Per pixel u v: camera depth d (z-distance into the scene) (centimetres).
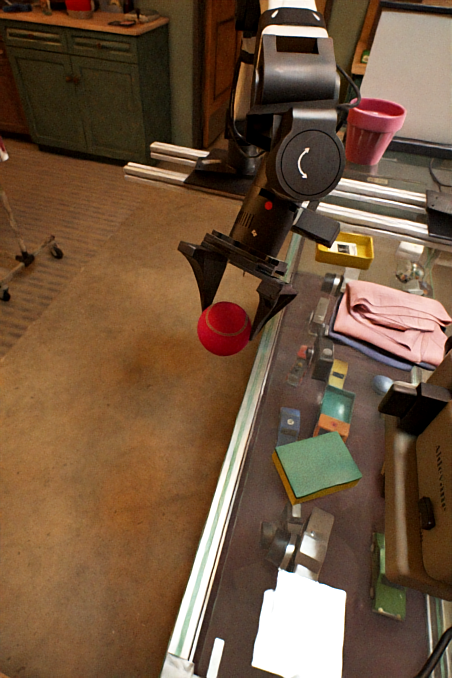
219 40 299.1
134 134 281.1
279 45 36.5
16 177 285.9
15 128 319.1
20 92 283.4
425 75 97.6
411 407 39.6
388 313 57.7
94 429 150.3
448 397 37.8
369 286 60.1
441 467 33.8
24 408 154.9
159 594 114.8
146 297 203.7
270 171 32.9
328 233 45.5
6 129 322.3
